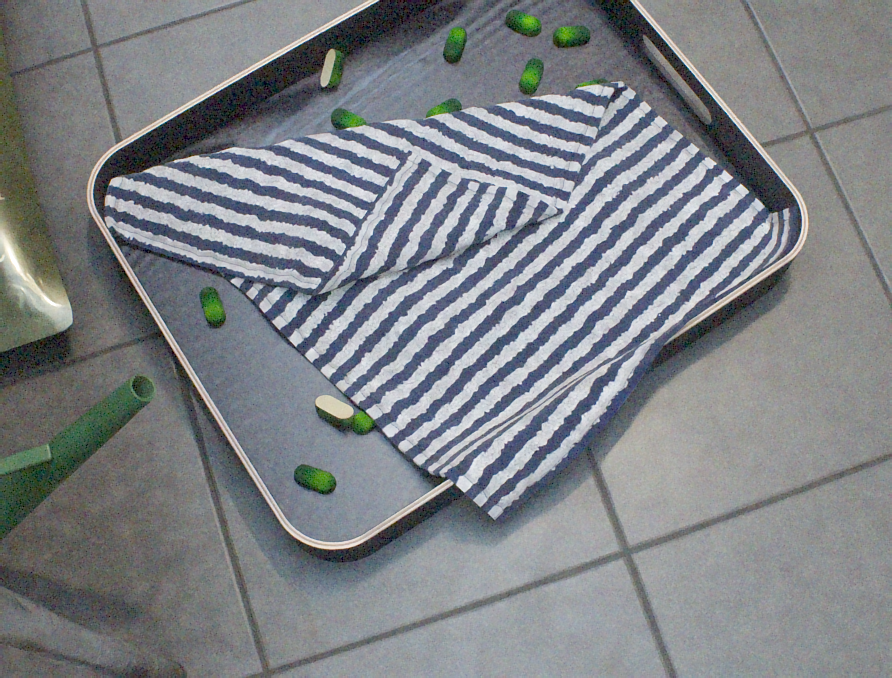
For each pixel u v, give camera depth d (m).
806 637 0.948
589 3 1.125
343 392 1.001
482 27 1.118
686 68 1.043
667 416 1.009
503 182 1.050
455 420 0.986
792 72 1.112
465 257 1.032
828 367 1.020
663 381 1.019
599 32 1.115
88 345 1.038
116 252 0.994
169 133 1.050
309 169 1.046
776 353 1.025
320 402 0.992
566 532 0.980
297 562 0.976
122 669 0.794
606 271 1.021
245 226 1.037
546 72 1.102
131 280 0.986
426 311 1.007
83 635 0.710
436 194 1.040
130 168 1.060
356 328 1.015
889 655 0.942
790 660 0.943
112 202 1.038
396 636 0.956
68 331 1.042
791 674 0.939
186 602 0.966
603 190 1.039
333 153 1.054
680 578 0.966
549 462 0.939
